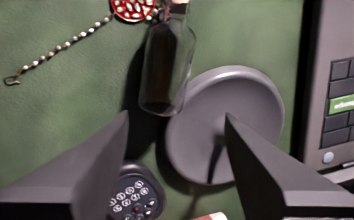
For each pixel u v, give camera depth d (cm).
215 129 36.7
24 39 28.3
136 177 35.5
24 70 29.3
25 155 32.6
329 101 38.5
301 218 11.8
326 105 38.6
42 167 13.0
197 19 31.9
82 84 31.3
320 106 38.4
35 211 11.7
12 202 11.4
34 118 31.3
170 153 35.7
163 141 35.4
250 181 15.1
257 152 14.5
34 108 31.0
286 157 14.2
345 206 11.5
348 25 34.9
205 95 34.5
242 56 34.9
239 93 35.8
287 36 35.4
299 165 13.6
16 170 33.0
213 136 37.1
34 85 30.1
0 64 28.6
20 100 30.3
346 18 34.5
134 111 34.0
